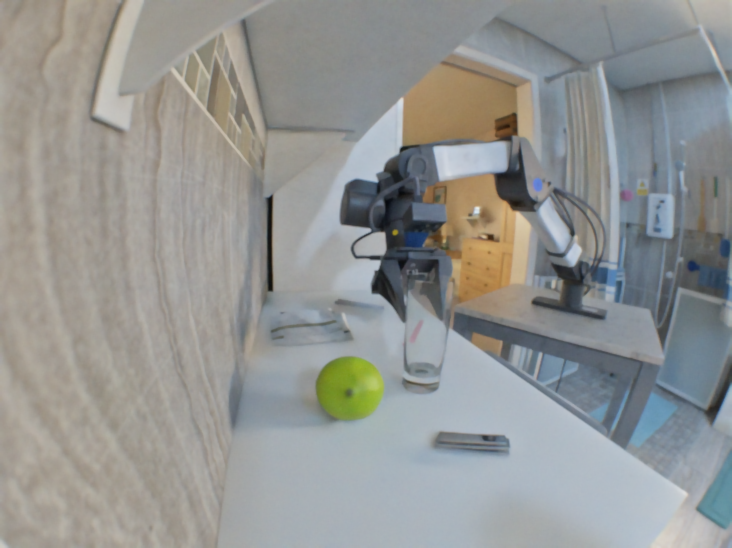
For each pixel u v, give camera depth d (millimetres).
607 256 1237
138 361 90
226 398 229
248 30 228
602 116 1135
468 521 151
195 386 155
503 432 247
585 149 1299
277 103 450
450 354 429
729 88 607
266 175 604
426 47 270
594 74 1100
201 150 169
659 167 1524
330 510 163
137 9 54
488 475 194
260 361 379
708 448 702
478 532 140
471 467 205
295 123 569
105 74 52
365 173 772
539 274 1681
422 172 413
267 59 296
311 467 205
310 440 238
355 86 389
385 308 653
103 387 64
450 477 196
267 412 272
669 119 1336
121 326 81
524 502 159
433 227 339
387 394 322
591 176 1273
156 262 113
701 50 724
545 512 145
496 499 167
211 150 193
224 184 246
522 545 122
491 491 176
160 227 117
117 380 73
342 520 155
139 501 64
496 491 175
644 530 94
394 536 143
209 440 163
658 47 965
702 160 1140
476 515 155
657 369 343
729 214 987
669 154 1403
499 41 1345
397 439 245
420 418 277
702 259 1232
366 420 273
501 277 2807
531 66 1429
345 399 240
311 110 493
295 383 334
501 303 689
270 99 429
